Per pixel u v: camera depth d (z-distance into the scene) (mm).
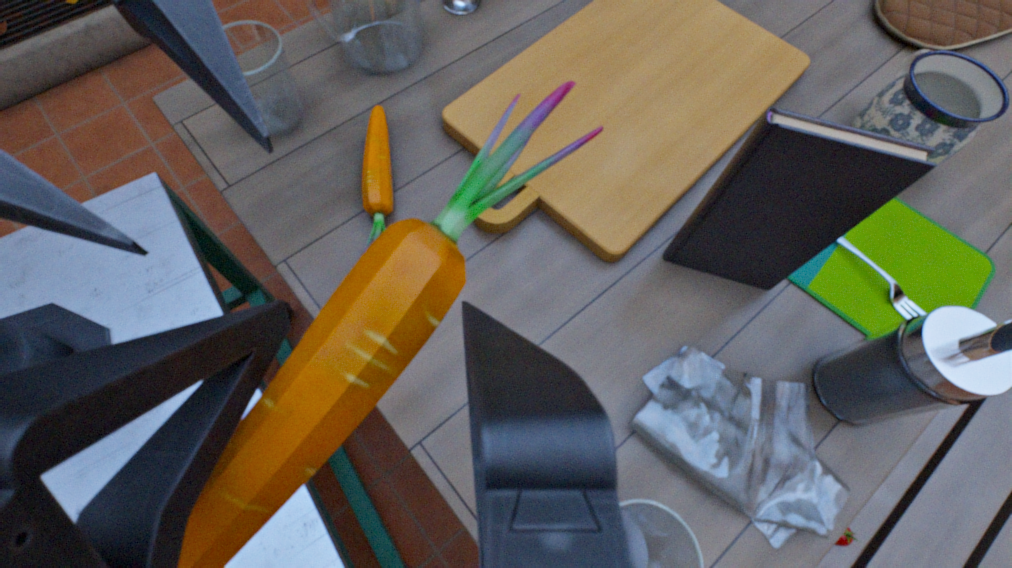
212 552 125
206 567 126
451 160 552
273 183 530
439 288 130
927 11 653
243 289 1038
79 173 1409
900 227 536
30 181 111
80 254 687
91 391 82
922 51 534
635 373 460
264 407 126
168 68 1583
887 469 434
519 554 63
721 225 433
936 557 680
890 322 489
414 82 597
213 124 560
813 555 404
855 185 351
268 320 135
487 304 483
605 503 70
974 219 547
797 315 491
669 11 637
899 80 509
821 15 676
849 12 681
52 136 1457
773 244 435
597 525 67
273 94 581
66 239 696
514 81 576
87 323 638
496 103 561
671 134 553
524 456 70
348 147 554
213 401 118
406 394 444
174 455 108
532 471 70
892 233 532
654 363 465
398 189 534
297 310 1266
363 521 889
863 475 431
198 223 833
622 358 466
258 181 531
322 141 556
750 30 629
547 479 71
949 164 578
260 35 1659
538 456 70
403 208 524
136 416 91
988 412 766
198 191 1400
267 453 124
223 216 1370
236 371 125
